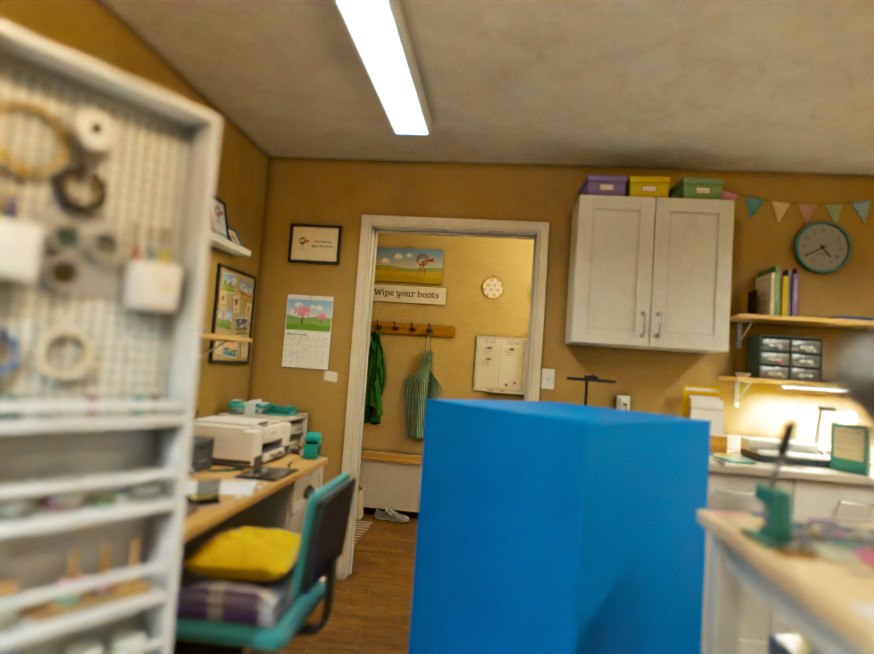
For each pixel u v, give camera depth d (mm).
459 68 2284
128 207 1245
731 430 3090
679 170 3208
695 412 2925
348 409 3308
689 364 3135
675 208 2885
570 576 1538
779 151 2866
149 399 1292
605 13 1873
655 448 1763
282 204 3448
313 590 1950
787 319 2859
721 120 2574
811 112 2442
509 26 1981
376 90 2382
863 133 2604
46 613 1105
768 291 2939
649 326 3154
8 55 1062
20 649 1119
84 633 1212
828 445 2998
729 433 3090
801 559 1206
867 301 3058
